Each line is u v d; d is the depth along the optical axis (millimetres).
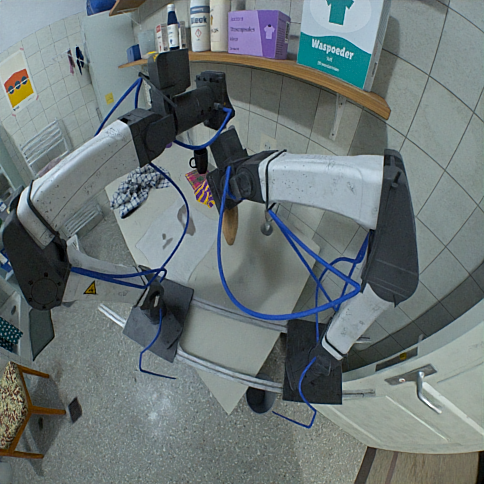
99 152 176
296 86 480
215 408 959
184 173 929
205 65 719
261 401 971
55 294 159
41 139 1018
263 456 761
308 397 335
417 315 385
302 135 550
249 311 210
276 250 637
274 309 508
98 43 857
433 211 271
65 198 156
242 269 593
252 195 292
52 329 1096
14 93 635
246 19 346
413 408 252
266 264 603
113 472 604
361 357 715
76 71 1047
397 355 289
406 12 148
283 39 354
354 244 552
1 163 637
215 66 681
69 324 1177
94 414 809
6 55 440
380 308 161
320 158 192
